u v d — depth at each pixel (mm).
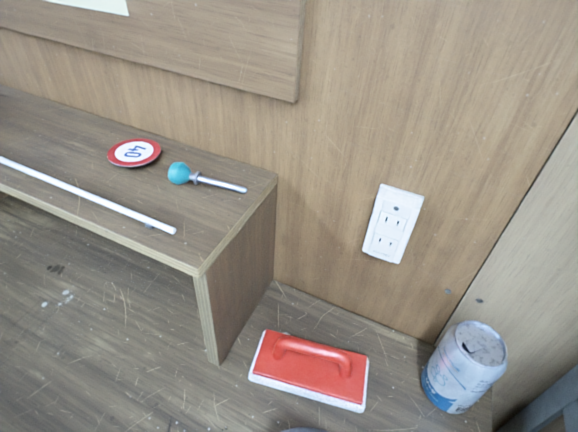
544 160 319
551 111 296
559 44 269
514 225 366
